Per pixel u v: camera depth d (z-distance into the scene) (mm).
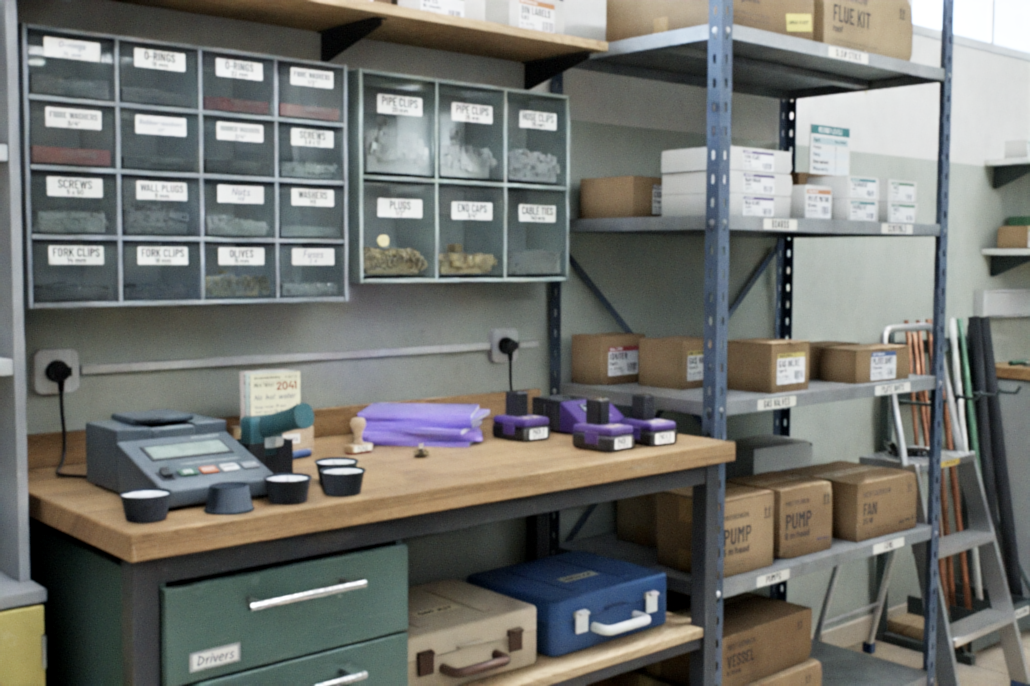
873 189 2964
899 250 3992
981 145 4312
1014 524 4269
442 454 2301
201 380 2353
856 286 3836
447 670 2102
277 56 2236
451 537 2791
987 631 3382
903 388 3050
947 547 3339
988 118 4335
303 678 1840
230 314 2386
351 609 1891
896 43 3070
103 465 1920
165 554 1657
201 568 1732
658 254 3209
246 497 1769
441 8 2461
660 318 3228
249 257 2218
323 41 2476
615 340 2922
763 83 3361
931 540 3180
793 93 3483
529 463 2204
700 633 2491
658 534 2774
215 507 1751
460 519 2046
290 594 1816
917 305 4086
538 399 2629
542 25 2644
